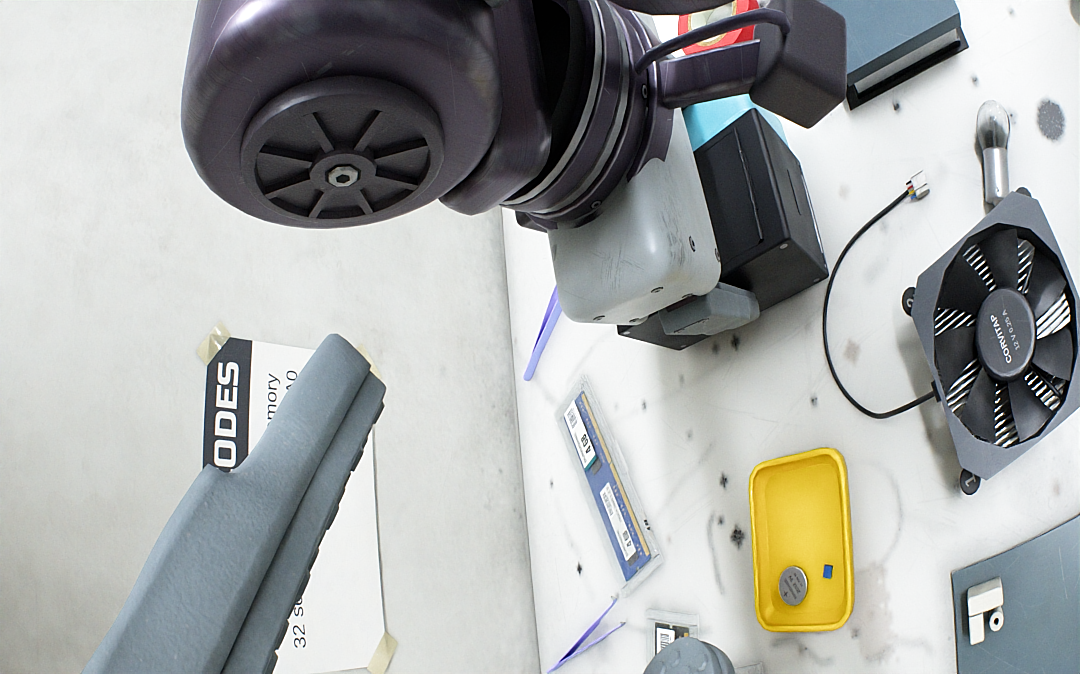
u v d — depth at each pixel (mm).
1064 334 113
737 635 273
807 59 105
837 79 105
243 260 356
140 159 306
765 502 271
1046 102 139
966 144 185
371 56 68
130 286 282
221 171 79
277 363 353
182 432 288
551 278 479
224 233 350
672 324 194
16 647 145
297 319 377
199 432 297
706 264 158
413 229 484
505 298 539
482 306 514
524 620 432
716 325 213
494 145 109
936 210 201
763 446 281
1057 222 138
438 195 114
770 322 287
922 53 198
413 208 117
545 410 463
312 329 384
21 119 221
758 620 251
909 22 187
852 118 247
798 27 106
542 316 484
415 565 382
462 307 497
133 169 300
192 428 294
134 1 320
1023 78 151
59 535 198
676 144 163
